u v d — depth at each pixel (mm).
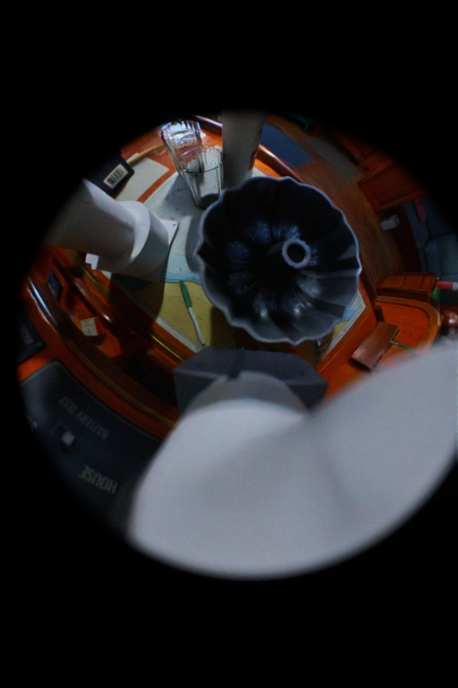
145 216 100
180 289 217
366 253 989
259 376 72
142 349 244
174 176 116
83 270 140
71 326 62
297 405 51
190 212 162
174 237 177
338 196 714
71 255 108
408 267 1012
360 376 289
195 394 83
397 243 922
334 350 325
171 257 191
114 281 178
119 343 227
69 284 135
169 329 241
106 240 72
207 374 80
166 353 257
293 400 53
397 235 832
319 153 452
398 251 995
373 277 1109
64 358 50
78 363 62
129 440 65
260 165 131
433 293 478
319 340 283
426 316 175
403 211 504
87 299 150
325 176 607
